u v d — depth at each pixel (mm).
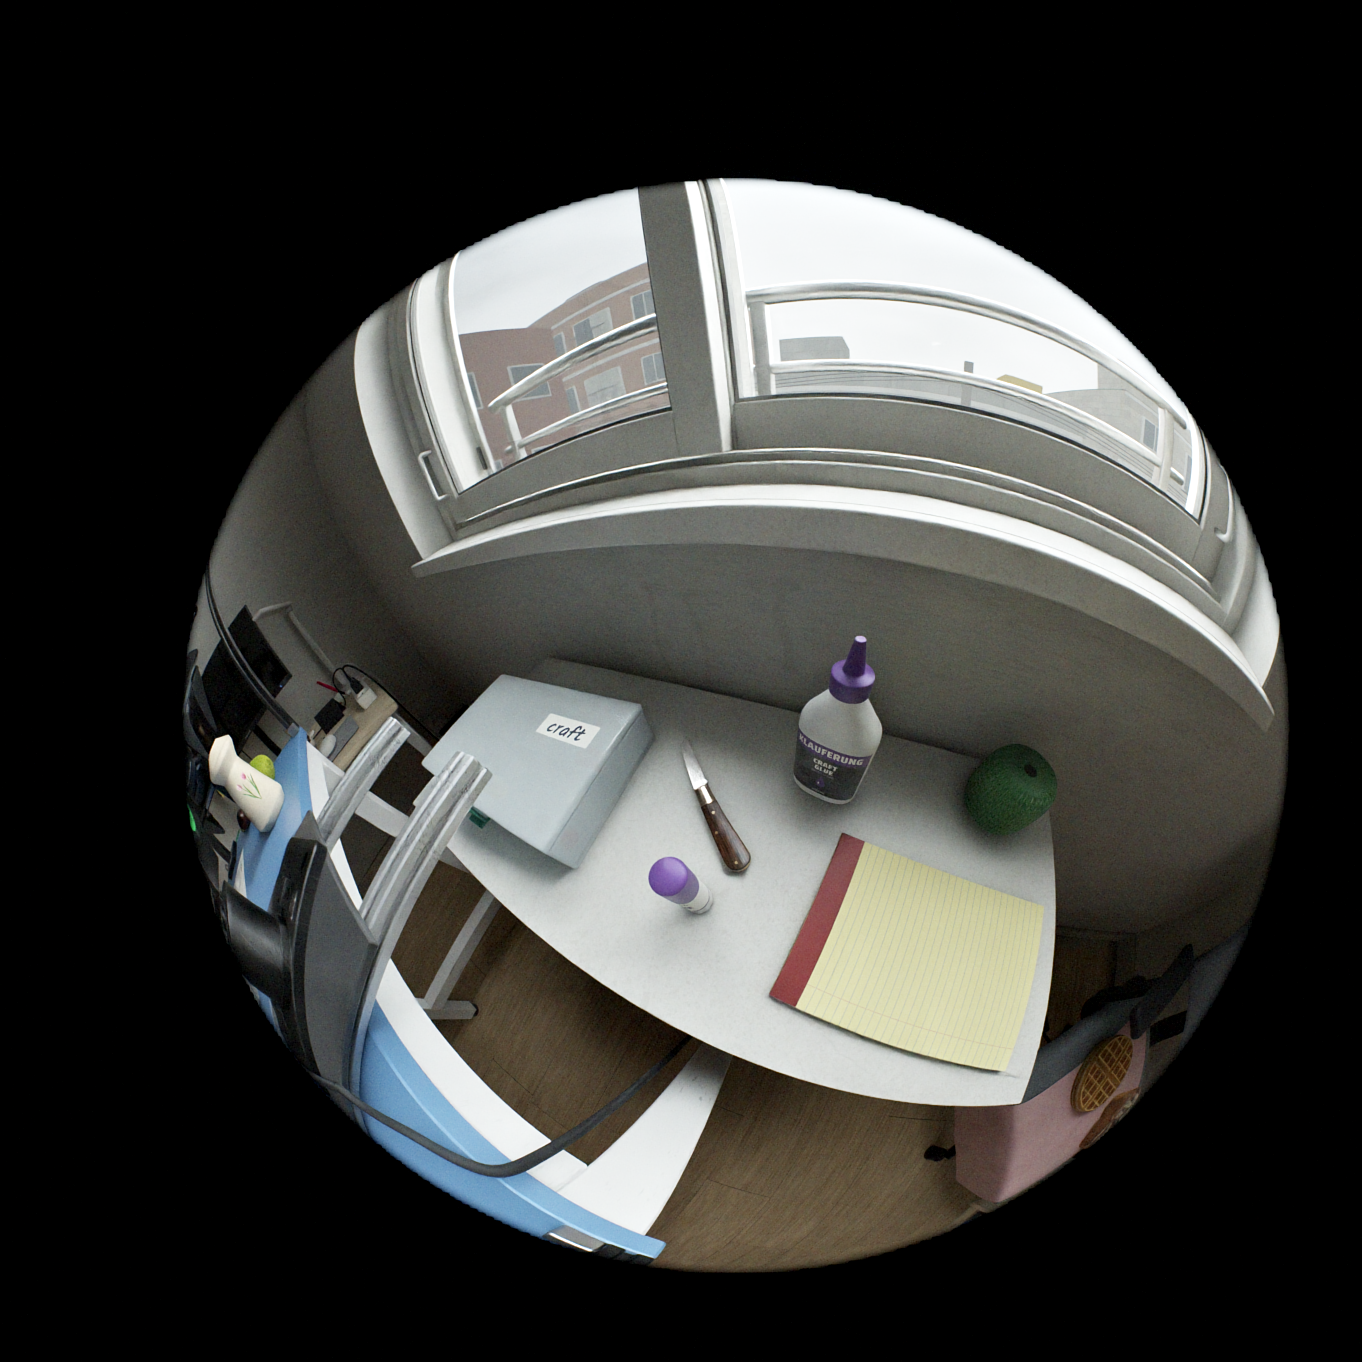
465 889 933
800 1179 313
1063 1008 466
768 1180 321
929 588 214
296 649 505
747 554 258
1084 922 521
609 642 437
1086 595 135
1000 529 159
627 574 326
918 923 203
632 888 254
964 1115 271
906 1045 145
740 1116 478
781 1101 501
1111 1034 173
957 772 294
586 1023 659
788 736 349
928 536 169
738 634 335
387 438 260
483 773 150
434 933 802
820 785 273
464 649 733
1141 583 120
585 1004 697
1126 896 360
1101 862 334
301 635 514
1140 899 341
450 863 585
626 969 208
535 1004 684
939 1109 394
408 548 455
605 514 251
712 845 276
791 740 345
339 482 334
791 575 258
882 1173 281
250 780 104
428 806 125
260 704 322
